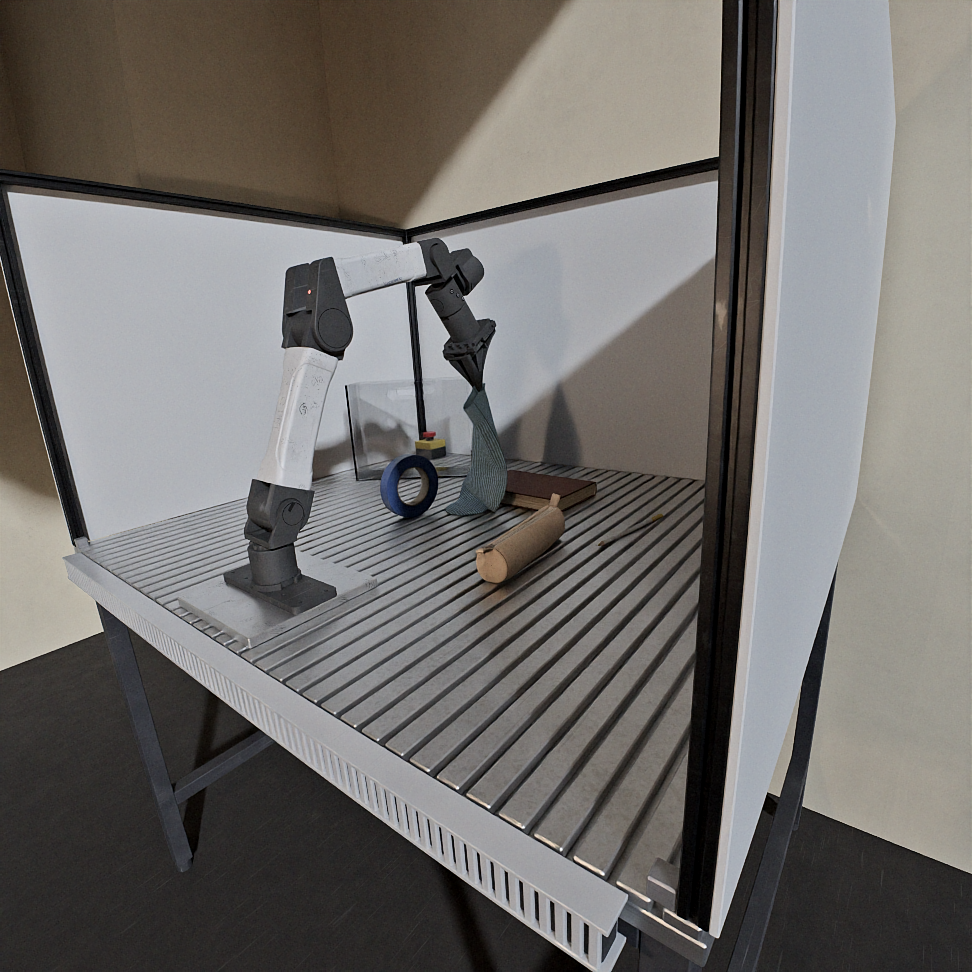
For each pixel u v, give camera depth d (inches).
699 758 10.97
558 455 58.11
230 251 47.63
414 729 19.23
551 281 53.65
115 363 41.54
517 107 53.54
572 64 49.06
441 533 39.34
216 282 47.00
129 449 43.09
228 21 58.70
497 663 22.97
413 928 43.19
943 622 41.34
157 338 43.76
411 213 65.54
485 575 30.61
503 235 55.73
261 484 29.43
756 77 7.62
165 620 28.39
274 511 28.10
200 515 46.76
